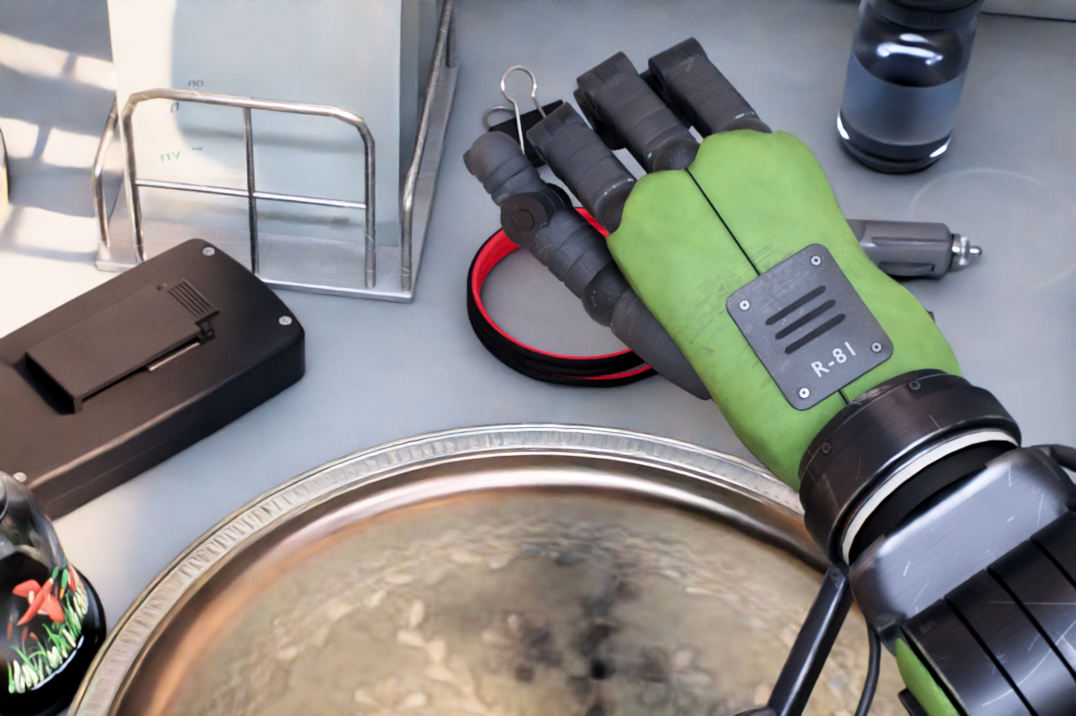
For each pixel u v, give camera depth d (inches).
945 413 27.07
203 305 33.61
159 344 33.06
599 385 34.45
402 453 33.09
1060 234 37.10
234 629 31.42
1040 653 25.46
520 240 29.76
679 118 31.62
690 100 29.49
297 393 34.25
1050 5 40.30
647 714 30.81
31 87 38.32
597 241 29.57
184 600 31.26
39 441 32.18
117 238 35.94
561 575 32.24
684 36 39.88
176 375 33.11
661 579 32.26
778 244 28.24
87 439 32.25
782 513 32.70
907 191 37.60
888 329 28.02
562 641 31.51
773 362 27.94
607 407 34.33
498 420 34.08
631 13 40.21
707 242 28.30
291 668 31.05
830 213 28.52
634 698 30.96
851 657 31.55
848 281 28.15
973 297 36.11
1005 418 27.50
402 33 35.56
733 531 32.86
